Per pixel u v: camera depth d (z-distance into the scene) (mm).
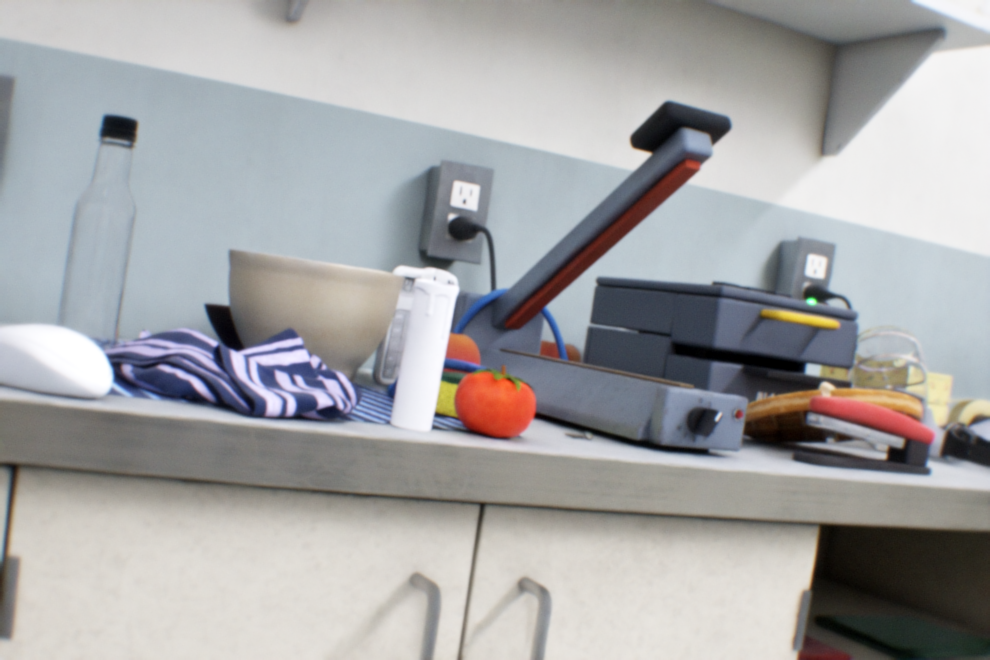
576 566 885
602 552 895
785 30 1735
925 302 1901
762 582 966
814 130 1772
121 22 1321
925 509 1008
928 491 1008
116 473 733
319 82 1430
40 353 706
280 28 1404
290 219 1428
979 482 1100
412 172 1493
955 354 1942
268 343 923
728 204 1710
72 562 723
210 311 1264
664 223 1664
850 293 1826
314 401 790
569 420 1054
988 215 1955
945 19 1549
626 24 1614
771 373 1247
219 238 1391
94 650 732
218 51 1373
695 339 1291
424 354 840
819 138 1777
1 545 703
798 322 1274
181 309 1378
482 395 857
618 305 1428
